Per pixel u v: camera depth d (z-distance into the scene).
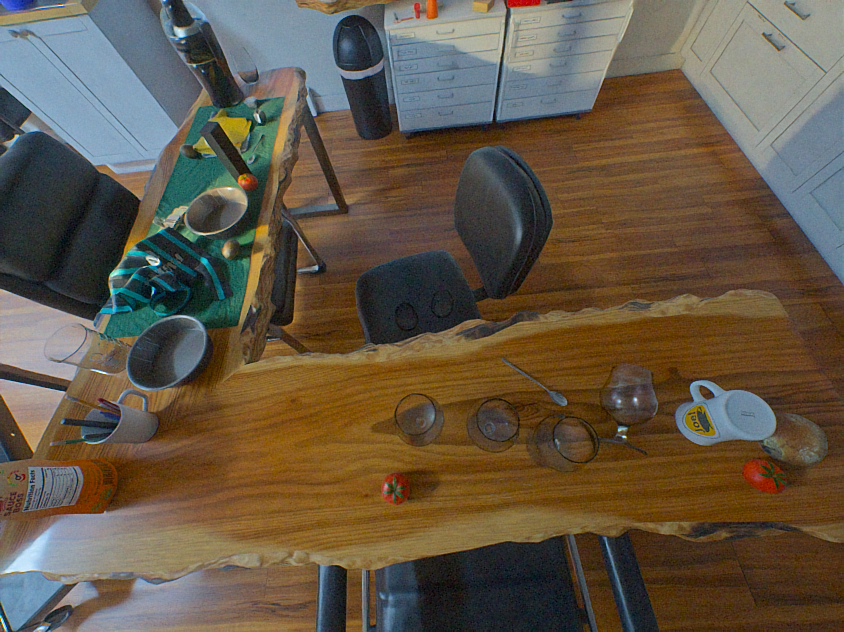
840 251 1.486
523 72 1.900
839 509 0.563
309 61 2.201
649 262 1.687
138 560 0.614
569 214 1.869
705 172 1.926
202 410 0.734
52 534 0.646
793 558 1.125
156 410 0.742
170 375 0.777
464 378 0.718
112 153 2.151
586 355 0.718
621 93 2.312
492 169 0.814
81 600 1.237
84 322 1.807
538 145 2.144
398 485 0.596
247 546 0.610
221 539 0.618
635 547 1.173
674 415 0.650
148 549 0.621
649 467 0.614
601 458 0.627
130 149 2.127
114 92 1.823
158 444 0.708
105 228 1.050
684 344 0.712
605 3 1.637
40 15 1.498
